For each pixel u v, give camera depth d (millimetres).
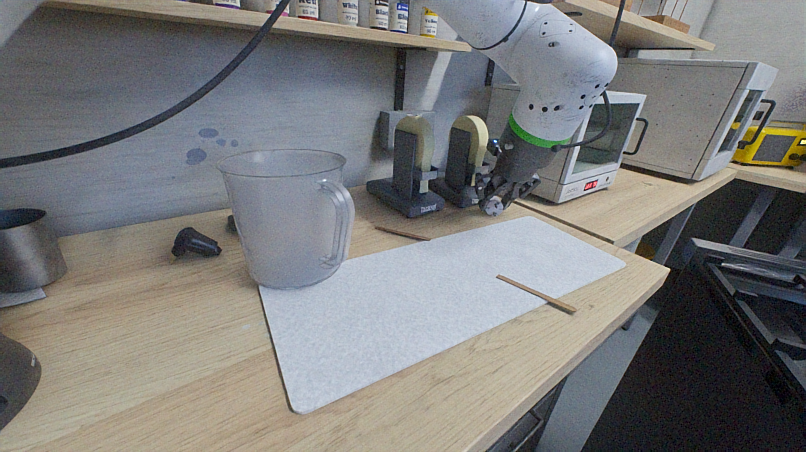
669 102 1007
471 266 502
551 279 484
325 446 258
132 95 495
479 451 286
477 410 294
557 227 665
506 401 304
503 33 442
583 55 394
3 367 264
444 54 810
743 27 1638
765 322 500
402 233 585
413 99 809
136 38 473
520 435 664
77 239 504
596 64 391
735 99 891
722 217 1859
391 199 685
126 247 494
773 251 1724
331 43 638
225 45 539
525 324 400
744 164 1338
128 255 475
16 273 378
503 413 293
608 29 908
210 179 607
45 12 414
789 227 1660
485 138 684
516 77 478
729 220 1838
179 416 271
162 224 566
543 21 432
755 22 1603
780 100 1593
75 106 464
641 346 780
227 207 646
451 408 294
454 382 319
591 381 1380
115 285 414
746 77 865
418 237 573
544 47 423
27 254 380
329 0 605
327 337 354
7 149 442
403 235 589
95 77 464
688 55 1790
